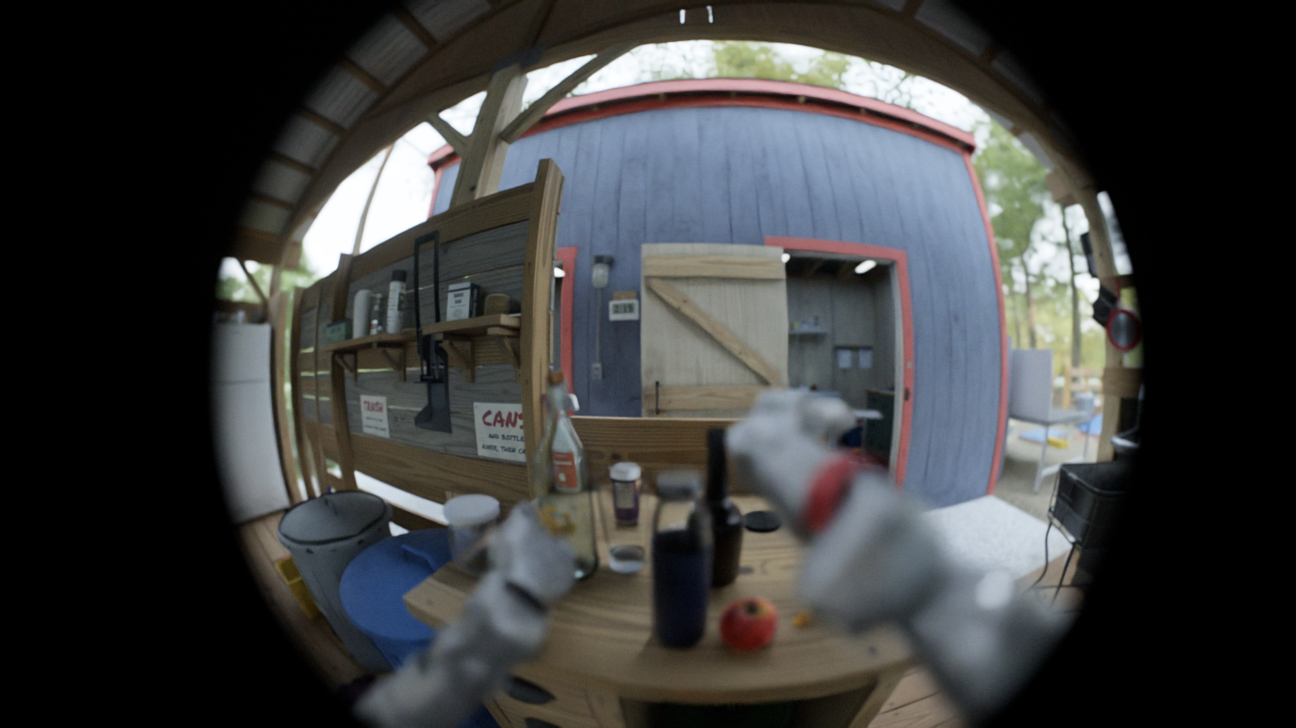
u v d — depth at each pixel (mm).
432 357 872
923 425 1948
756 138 1990
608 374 2186
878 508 114
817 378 4623
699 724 398
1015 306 10447
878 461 155
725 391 1976
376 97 1036
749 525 574
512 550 215
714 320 1958
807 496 161
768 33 759
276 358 1204
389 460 933
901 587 93
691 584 281
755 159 2003
